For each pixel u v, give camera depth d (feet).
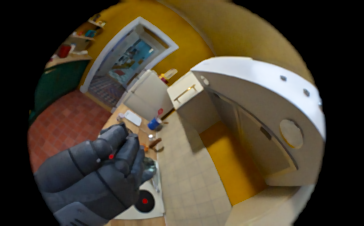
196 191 1.510
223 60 0.623
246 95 0.447
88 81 3.366
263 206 0.309
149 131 3.498
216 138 1.902
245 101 0.510
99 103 4.958
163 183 2.154
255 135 0.623
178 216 1.351
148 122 3.861
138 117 3.323
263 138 0.494
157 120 3.785
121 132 0.174
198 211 1.215
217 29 1.717
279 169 0.338
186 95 1.685
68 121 2.298
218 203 1.108
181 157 2.258
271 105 0.264
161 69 4.505
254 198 0.659
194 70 0.974
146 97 3.228
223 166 1.479
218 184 1.327
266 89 0.236
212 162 1.648
